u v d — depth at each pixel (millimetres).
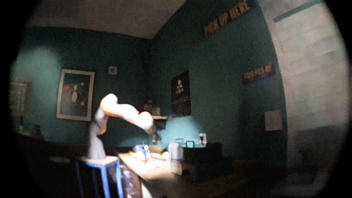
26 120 1447
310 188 366
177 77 1901
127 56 2617
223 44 1288
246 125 1031
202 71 1512
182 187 729
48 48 1825
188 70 1713
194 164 844
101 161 1375
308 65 623
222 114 1243
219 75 1311
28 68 1566
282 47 773
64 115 1875
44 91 1732
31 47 1606
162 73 2288
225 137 1186
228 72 1225
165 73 2202
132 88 2568
